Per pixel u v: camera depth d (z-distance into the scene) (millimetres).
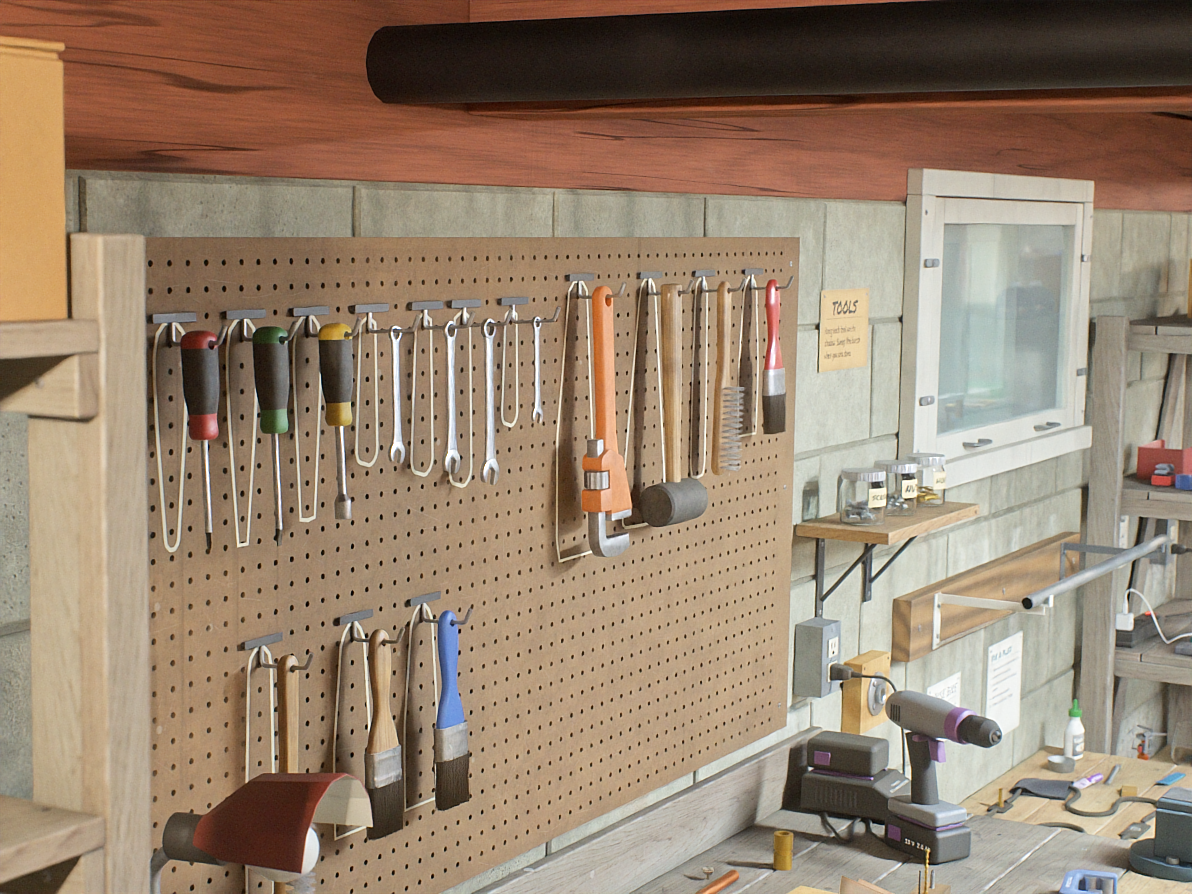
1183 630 4727
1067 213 4160
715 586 2917
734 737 3006
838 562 3360
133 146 1881
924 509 3376
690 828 2906
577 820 2625
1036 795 3972
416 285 2236
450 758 2270
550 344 2485
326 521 2128
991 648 4032
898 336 3510
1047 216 4053
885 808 3092
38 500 1236
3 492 1777
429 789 2329
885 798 3091
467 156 2347
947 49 1839
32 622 1248
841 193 3258
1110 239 4530
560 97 2085
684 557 2828
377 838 2161
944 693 3822
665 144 2748
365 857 2231
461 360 2322
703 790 2933
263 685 2059
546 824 2558
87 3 1819
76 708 1235
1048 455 4101
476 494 2368
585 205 2584
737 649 2994
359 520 2178
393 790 2182
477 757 2410
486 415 2304
